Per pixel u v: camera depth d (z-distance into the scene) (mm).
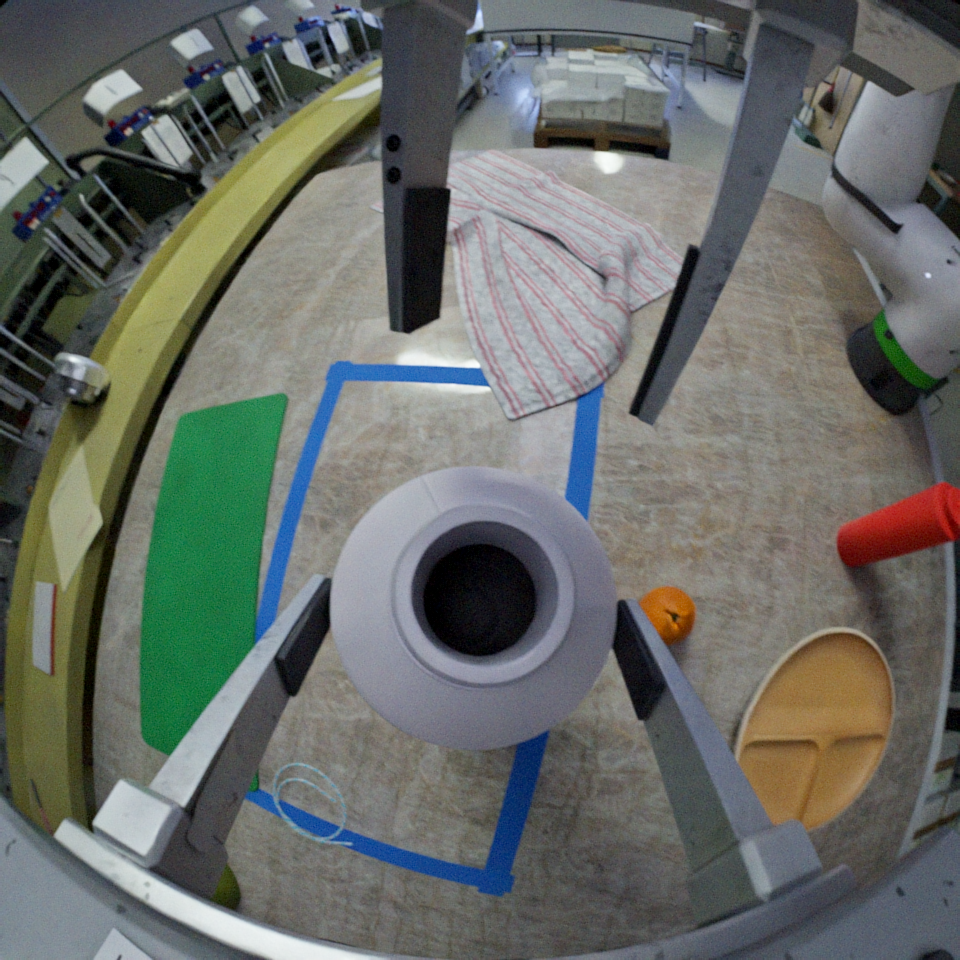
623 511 383
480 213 528
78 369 589
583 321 460
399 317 78
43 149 647
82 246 761
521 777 312
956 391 1093
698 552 358
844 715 259
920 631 268
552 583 59
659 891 240
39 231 571
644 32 1613
